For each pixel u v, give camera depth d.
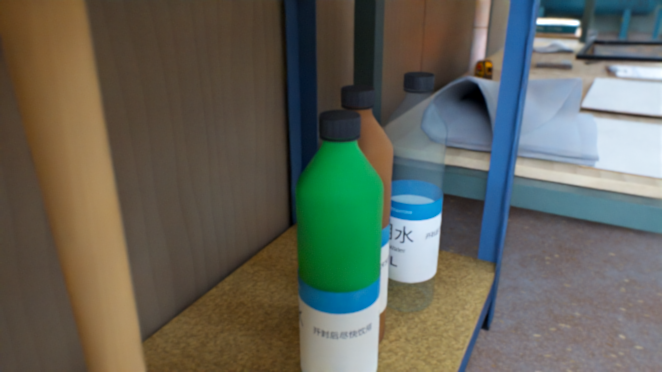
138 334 0.294
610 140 0.959
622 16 4.615
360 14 0.835
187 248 0.661
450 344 0.594
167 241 0.625
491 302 0.754
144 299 0.607
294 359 0.571
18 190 0.445
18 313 0.466
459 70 1.810
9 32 0.211
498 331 0.768
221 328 0.621
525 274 0.914
